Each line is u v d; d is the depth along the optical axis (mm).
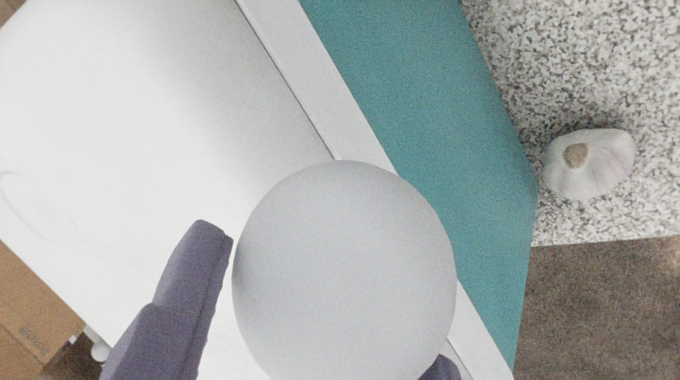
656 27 355
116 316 317
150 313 98
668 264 1523
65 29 173
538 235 508
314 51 229
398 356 119
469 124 363
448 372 148
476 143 366
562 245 1639
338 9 255
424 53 326
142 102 180
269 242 119
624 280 1624
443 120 328
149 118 184
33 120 217
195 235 124
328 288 112
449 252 130
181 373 93
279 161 201
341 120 235
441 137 321
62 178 237
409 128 289
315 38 232
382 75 277
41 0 173
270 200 128
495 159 390
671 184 420
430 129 310
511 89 426
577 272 1690
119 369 86
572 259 1657
